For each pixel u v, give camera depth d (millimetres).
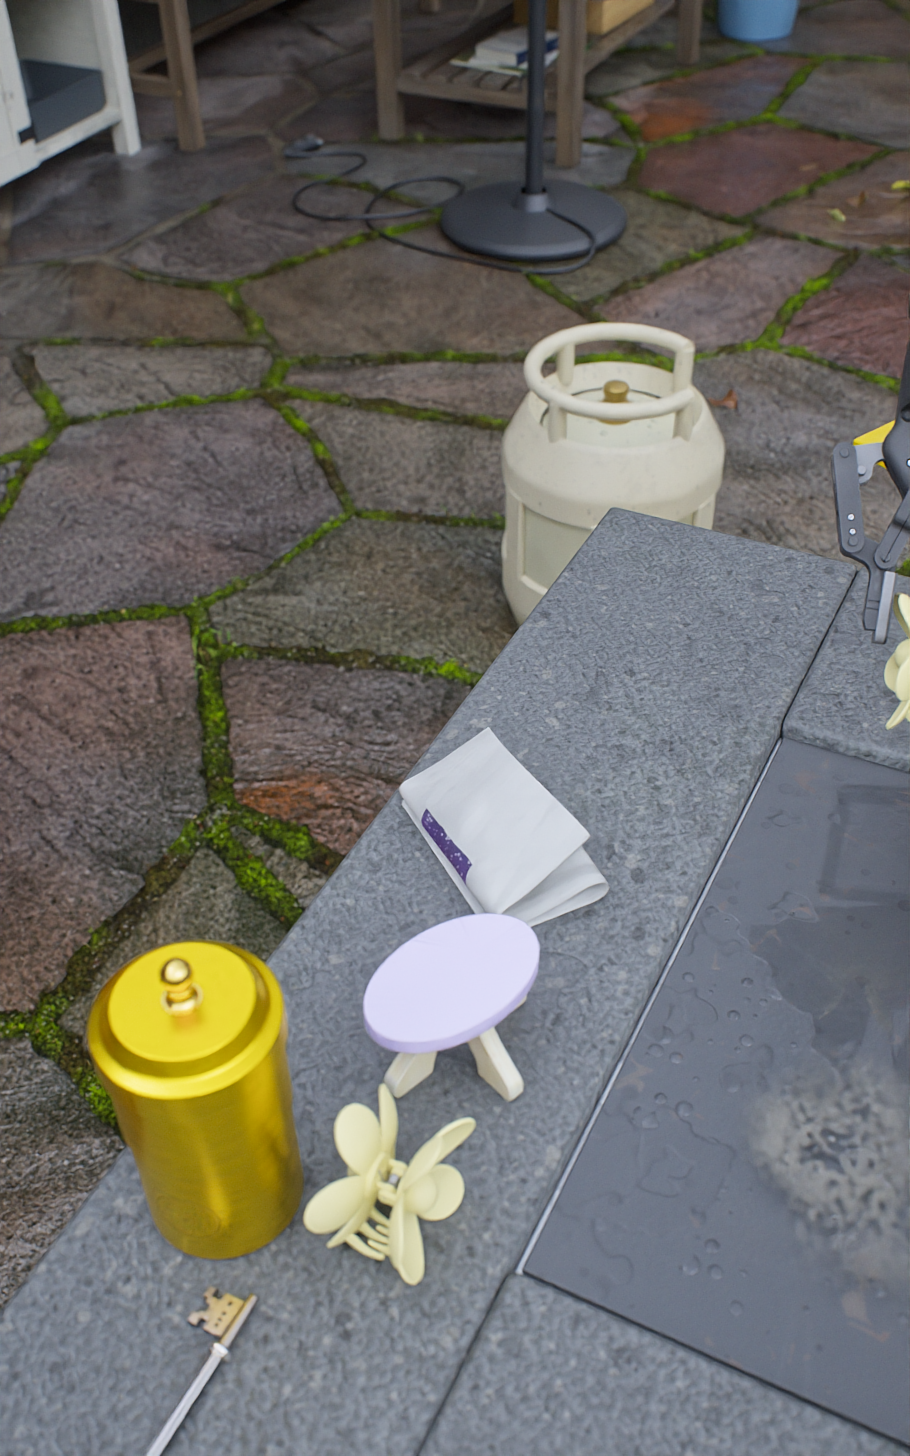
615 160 3479
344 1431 589
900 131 3571
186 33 3434
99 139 3702
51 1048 1541
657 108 3748
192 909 1696
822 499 2326
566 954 774
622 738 903
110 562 2243
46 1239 1381
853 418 2518
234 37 4328
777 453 2436
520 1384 601
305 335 2818
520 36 3559
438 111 3784
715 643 973
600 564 1047
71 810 1826
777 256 3038
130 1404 599
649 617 997
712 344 2745
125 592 2182
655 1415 590
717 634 981
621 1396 596
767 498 2332
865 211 3202
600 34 3697
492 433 2511
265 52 4206
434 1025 670
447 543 2257
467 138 3603
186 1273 642
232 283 3006
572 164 3436
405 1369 607
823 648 967
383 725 1936
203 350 2779
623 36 3675
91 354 2778
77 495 2394
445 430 2524
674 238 3123
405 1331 620
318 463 2449
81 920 1687
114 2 3381
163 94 3541
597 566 1045
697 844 832
